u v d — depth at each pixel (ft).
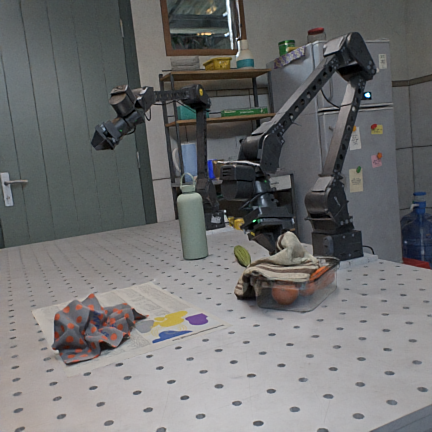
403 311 2.626
